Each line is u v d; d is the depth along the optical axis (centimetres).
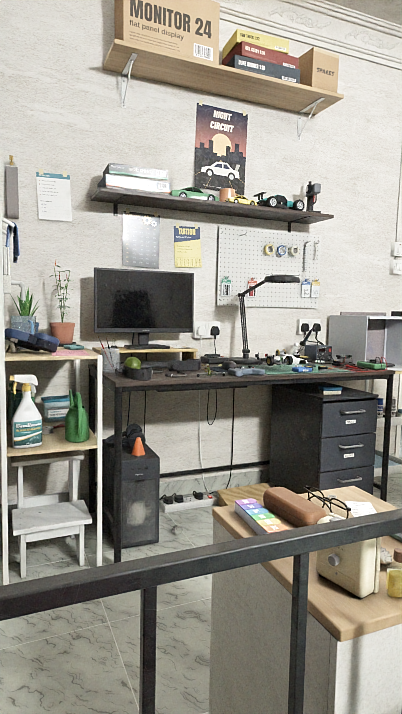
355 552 73.8
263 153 262.4
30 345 181.2
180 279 236.6
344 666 68.8
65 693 127.9
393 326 287.7
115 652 143.1
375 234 298.3
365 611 71.4
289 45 262.1
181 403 257.9
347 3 255.9
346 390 250.6
